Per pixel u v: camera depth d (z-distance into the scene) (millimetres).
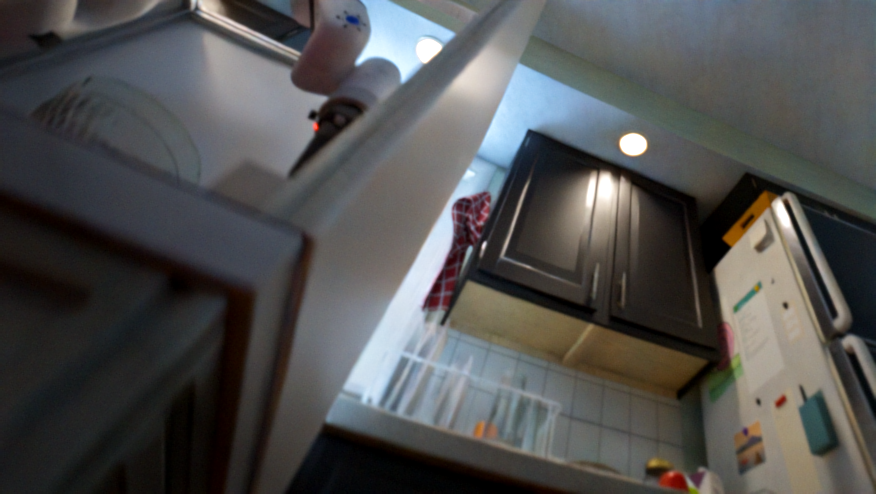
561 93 1782
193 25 969
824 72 2079
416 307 1214
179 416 168
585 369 1295
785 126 2195
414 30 1691
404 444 568
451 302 1172
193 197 175
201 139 750
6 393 111
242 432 218
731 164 1905
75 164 162
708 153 1883
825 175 2205
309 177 212
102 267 146
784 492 907
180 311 147
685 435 1253
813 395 966
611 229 1550
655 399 1312
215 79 876
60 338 126
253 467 277
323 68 541
